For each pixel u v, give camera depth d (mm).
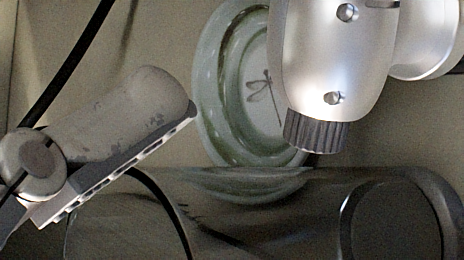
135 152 153
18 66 701
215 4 513
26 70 689
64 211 147
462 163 383
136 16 573
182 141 533
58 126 145
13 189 132
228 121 483
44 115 665
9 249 410
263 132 466
